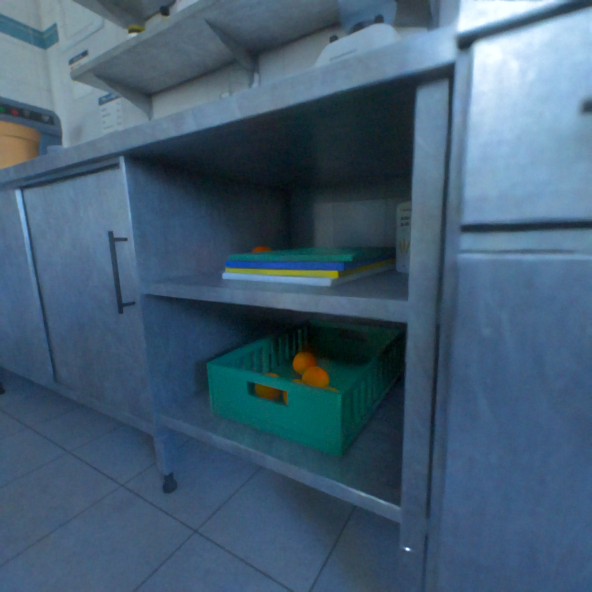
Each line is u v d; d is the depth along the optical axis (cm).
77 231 91.8
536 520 35.6
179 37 114.5
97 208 84.9
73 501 87.2
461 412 37.6
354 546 72.6
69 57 188.9
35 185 99.6
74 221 91.7
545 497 34.7
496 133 31.4
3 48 183.4
